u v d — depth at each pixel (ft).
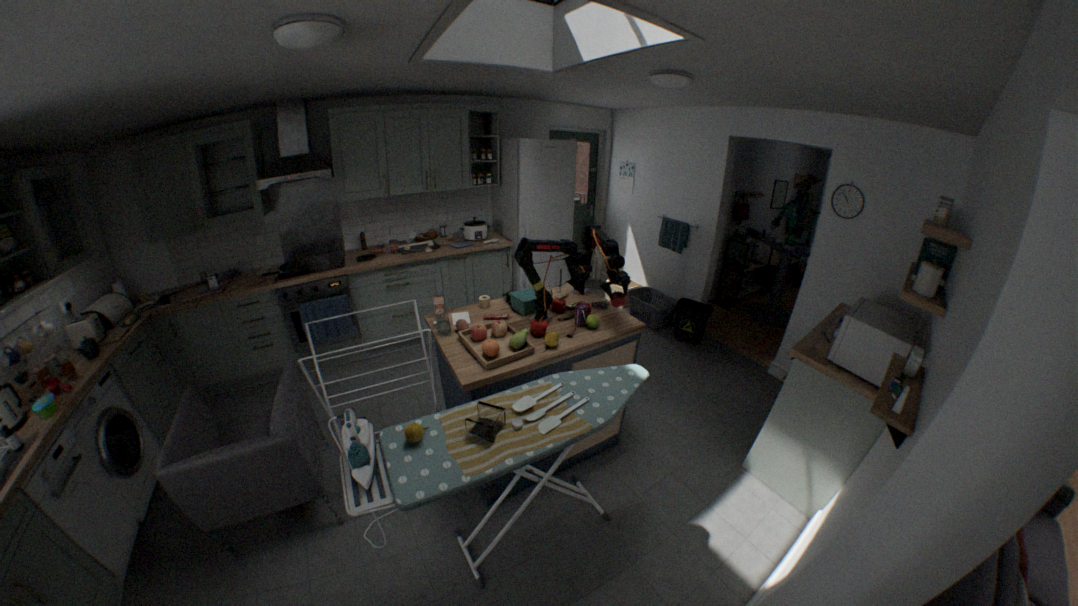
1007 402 1.066
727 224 12.447
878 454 2.943
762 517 4.922
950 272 3.351
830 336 5.215
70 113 2.070
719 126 8.732
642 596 3.951
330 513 4.935
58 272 2.946
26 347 2.266
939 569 1.327
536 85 8.139
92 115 2.587
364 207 9.350
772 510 5.014
